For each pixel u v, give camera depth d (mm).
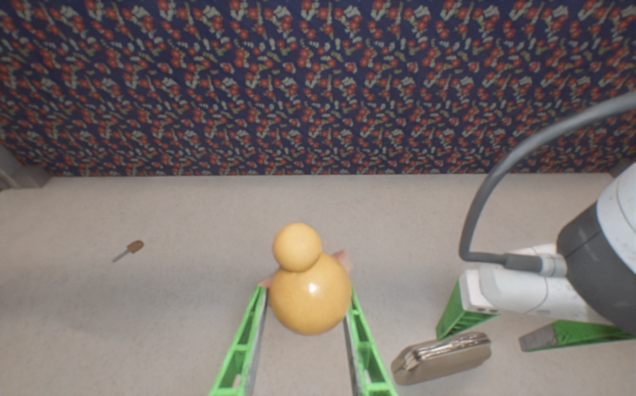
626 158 602
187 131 540
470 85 482
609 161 608
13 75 460
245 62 450
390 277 453
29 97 487
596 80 479
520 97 499
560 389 349
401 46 436
